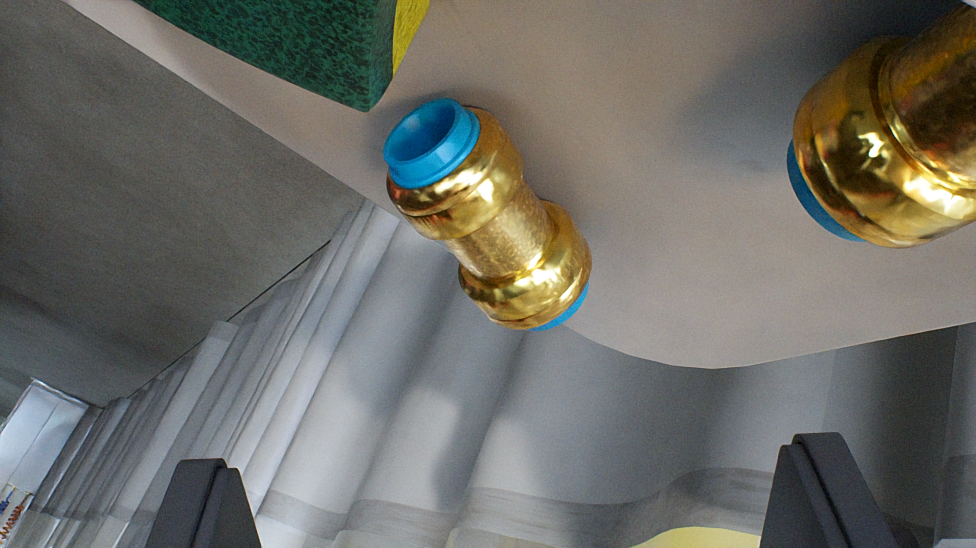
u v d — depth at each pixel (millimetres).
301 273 2300
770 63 141
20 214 2731
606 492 627
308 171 1801
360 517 891
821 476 104
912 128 111
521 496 675
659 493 544
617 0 142
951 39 105
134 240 2554
